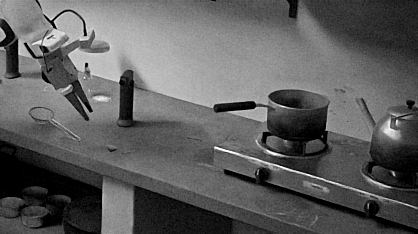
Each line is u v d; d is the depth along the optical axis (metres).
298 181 2.466
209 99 3.085
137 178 2.590
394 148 2.381
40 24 2.553
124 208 2.684
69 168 3.500
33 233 3.098
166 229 2.833
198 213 2.965
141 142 2.782
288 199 2.482
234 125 2.949
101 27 3.252
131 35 3.191
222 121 2.975
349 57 2.779
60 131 2.825
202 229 3.009
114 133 2.834
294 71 2.890
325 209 2.440
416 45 2.659
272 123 2.567
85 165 2.681
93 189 3.427
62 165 3.515
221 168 2.641
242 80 2.999
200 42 3.048
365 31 2.732
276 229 2.385
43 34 2.553
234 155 2.554
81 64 3.342
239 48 2.975
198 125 2.932
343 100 2.825
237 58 2.988
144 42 3.169
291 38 2.867
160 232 2.809
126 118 2.889
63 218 3.066
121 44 3.224
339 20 2.767
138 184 2.593
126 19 3.186
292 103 2.671
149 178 2.567
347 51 2.778
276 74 2.926
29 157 3.598
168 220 2.830
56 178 3.495
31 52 2.566
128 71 2.866
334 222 2.375
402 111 2.403
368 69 2.756
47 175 3.515
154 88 3.195
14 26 2.547
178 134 2.855
